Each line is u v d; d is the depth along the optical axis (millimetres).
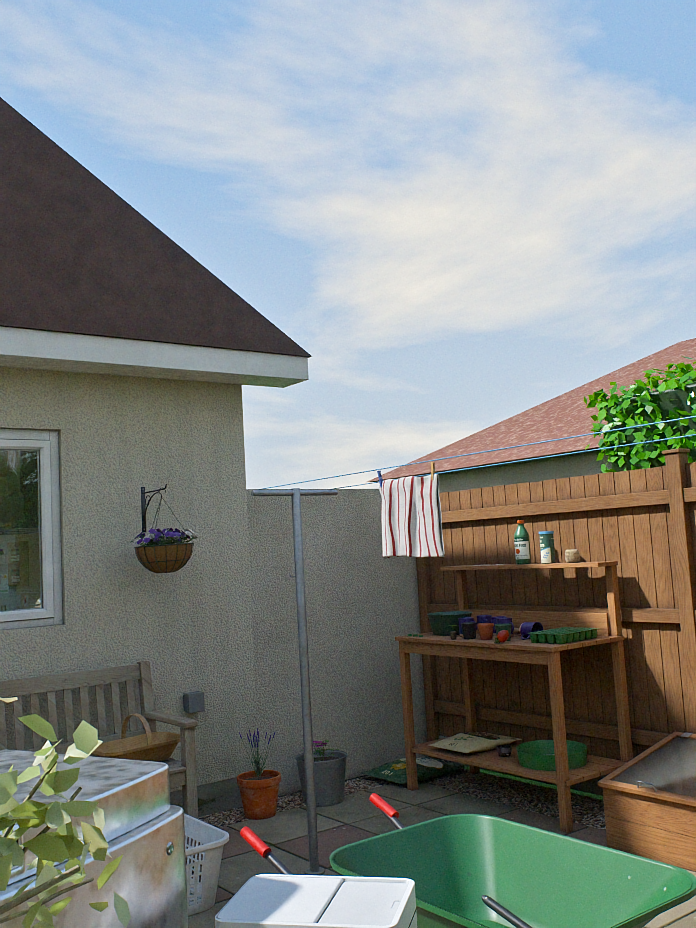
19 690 4385
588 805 4774
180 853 1878
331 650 5624
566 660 5136
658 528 4673
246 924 1752
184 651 5036
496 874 2657
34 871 1554
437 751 5149
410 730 5281
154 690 4905
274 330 5278
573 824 4467
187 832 3986
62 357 4521
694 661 4446
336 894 1887
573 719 5089
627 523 4824
